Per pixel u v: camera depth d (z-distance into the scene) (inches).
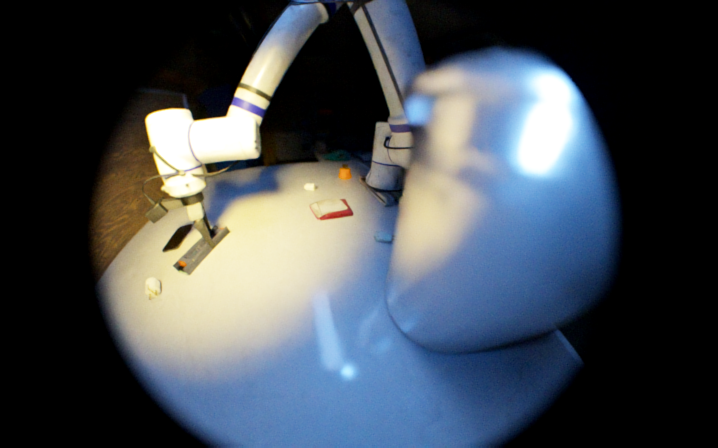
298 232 17.96
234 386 5.85
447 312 5.02
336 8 8.07
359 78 153.56
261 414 5.00
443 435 4.34
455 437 4.11
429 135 3.74
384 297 11.85
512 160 2.04
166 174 8.14
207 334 7.90
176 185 9.28
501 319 3.50
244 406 5.12
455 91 2.11
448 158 3.31
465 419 4.83
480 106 2.11
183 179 9.45
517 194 2.19
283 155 171.03
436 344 6.99
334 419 5.38
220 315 9.23
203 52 34.85
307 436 4.49
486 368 7.08
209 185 30.92
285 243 16.27
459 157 3.01
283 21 7.46
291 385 6.60
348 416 5.55
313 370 7.45
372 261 14.95
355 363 7.96
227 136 9.27
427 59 94.58
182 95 21.40
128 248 12.30
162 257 12.47
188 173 9.63
